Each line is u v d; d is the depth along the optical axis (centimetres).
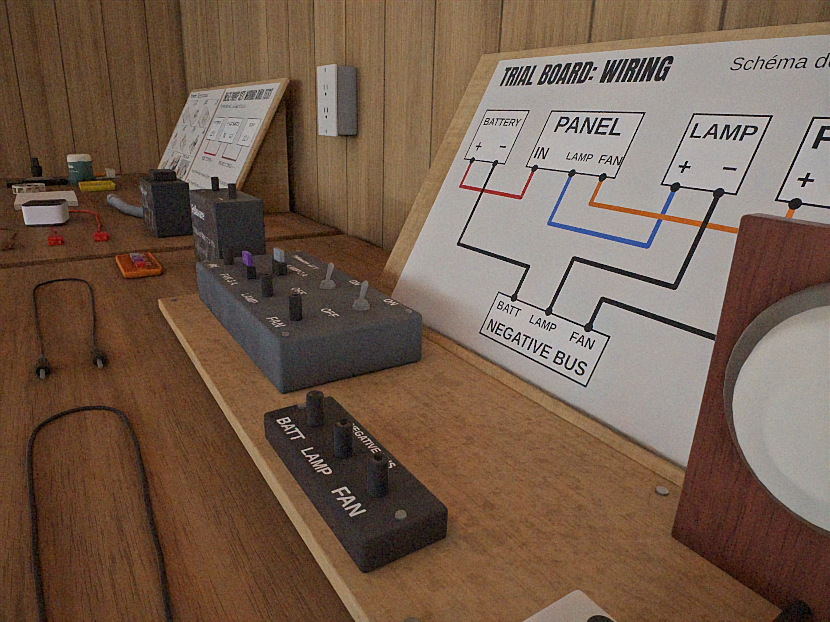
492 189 55.9
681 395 35.8
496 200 55.0
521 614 24.2
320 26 106.5
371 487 28.3
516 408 41.8
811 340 19.2
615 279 42.2
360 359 45.5
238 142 125.8
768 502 24.2
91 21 185.5
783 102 36.6
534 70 56.9
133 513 31.3
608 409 39.3
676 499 31.9
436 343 53.3
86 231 103.5
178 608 25.3
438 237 60.0
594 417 39.9
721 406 25.5
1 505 31.3
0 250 88.2
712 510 26.6
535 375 44.9
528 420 40.1
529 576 26.3
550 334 45.1
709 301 36.3
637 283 40.7
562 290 45.6
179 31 200.9
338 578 25.9
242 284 54.4
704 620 24.0
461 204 58.9
